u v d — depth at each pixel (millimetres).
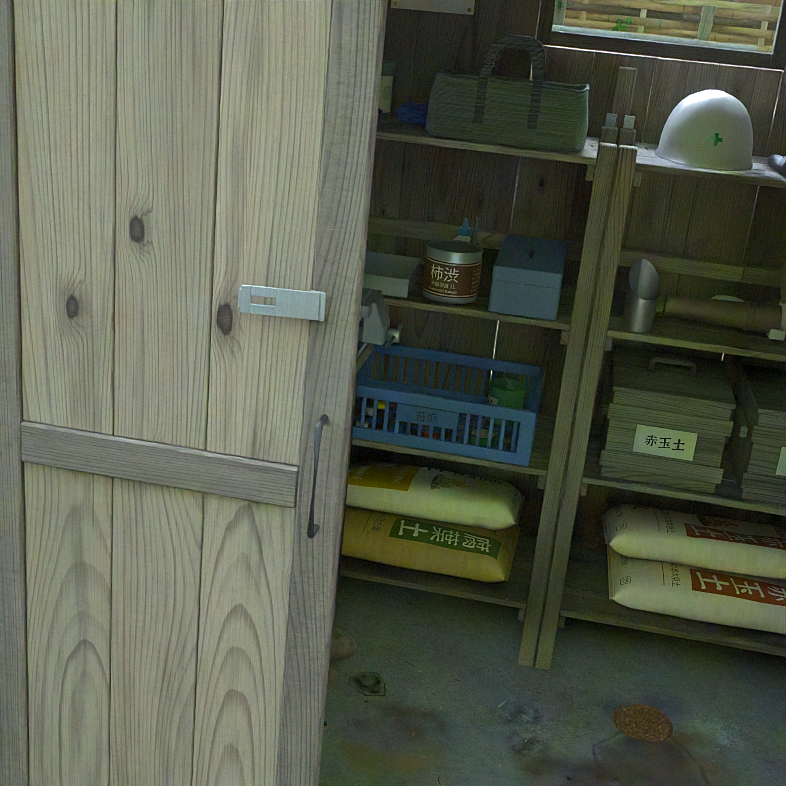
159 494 1571
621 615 2855
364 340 2489
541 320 2616
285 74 1348
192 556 1594
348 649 2725
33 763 1773
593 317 2589
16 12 1385
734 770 2611
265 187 1398
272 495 1529
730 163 2508
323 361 1450
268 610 1600
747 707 2849
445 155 2961
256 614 1606
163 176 1419
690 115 2518
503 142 2535
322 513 1523
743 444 2755
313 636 1590
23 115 1427
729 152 2499
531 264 2640
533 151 2494
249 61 1351
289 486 1520
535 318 2624
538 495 3226
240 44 1347
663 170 2455
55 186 1450
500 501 2944
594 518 3217
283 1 1321
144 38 1366
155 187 1425
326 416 1470
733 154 2503
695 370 2767
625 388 2649
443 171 2975
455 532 2981
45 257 1485
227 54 1354
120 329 1499
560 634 3083
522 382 3125
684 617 2827
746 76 2762
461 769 2521
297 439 1503
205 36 1352
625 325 2609
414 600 3176
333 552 1539
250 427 1511
